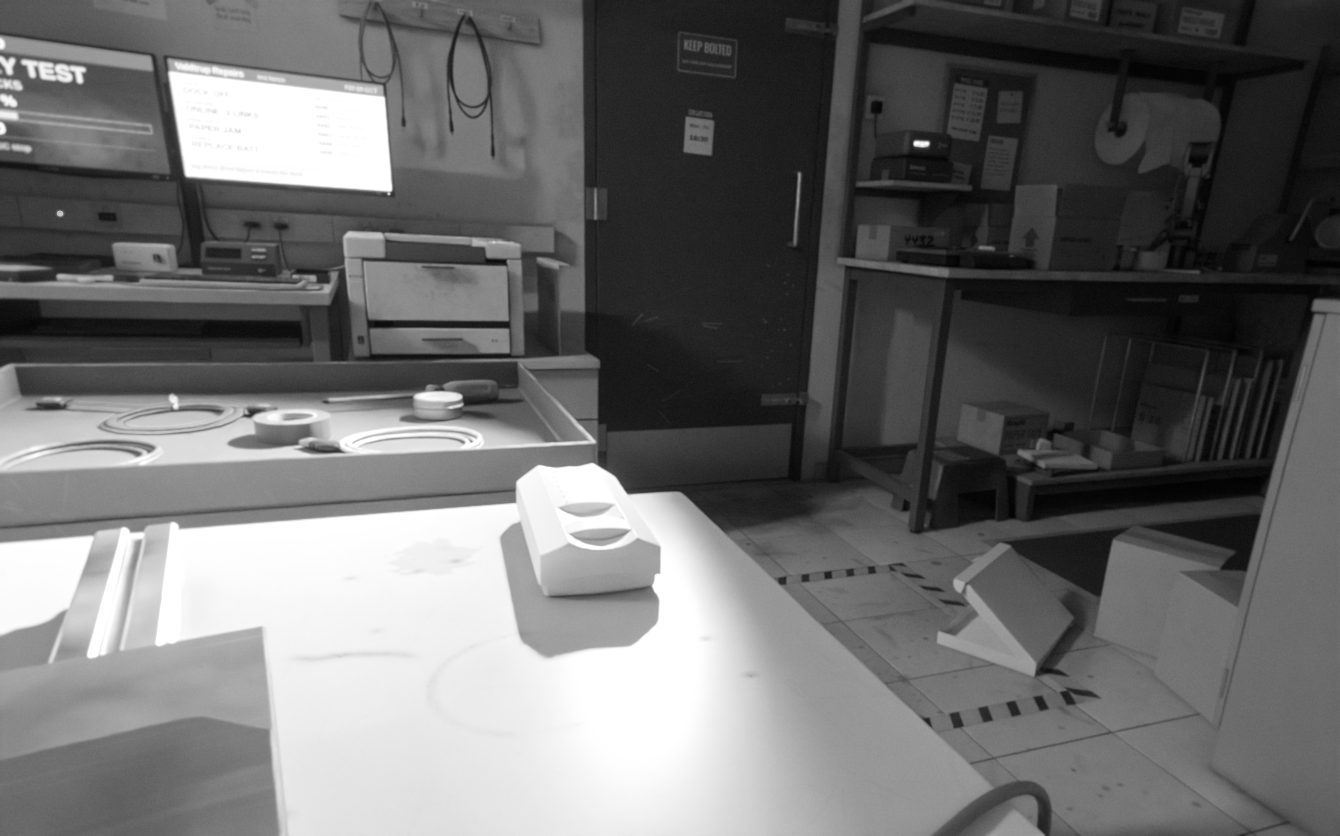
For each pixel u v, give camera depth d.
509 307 2.219
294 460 0.562
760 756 0.295
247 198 2.393
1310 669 1.461
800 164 2.965
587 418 2.345
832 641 0.379
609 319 2.870
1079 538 2.848
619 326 2.890
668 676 0.343
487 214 2.632
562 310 2.804
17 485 0.512
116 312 2.303
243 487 0.556
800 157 2.958
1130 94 3.170
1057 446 3.368
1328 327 1.395
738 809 0.268
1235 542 2.894
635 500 0.555
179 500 0.545
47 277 1.791
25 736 0.233
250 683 0.260
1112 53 3.186
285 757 0.284
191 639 0.285
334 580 0.417
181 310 2.353
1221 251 3.496
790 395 3.218
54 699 0.250
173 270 2.025
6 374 0.785
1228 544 2.871
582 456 0.636
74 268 1.881
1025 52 3.125
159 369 0.842
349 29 2.368
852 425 3.369
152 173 2.152
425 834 0.252
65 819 0.127
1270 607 1.515
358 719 0.306
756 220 2.964
